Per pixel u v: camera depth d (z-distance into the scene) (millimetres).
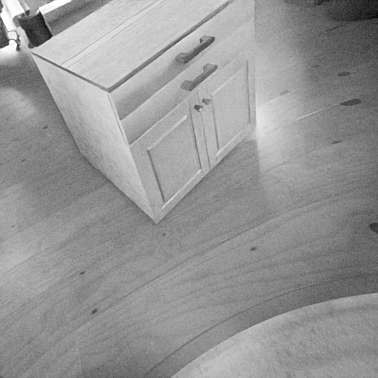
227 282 1087
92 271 1255
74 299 1200
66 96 1335
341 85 1607
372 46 1769
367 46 1778
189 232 1245
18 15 1871
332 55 1792
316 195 1226
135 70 946
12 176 1881
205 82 1182
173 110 1123
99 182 1603
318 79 1677
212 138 1349
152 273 1174
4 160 2036
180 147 1229
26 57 3402
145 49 1017
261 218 1206
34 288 1287
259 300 1042
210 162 1409
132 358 1032
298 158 1353
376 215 1161
